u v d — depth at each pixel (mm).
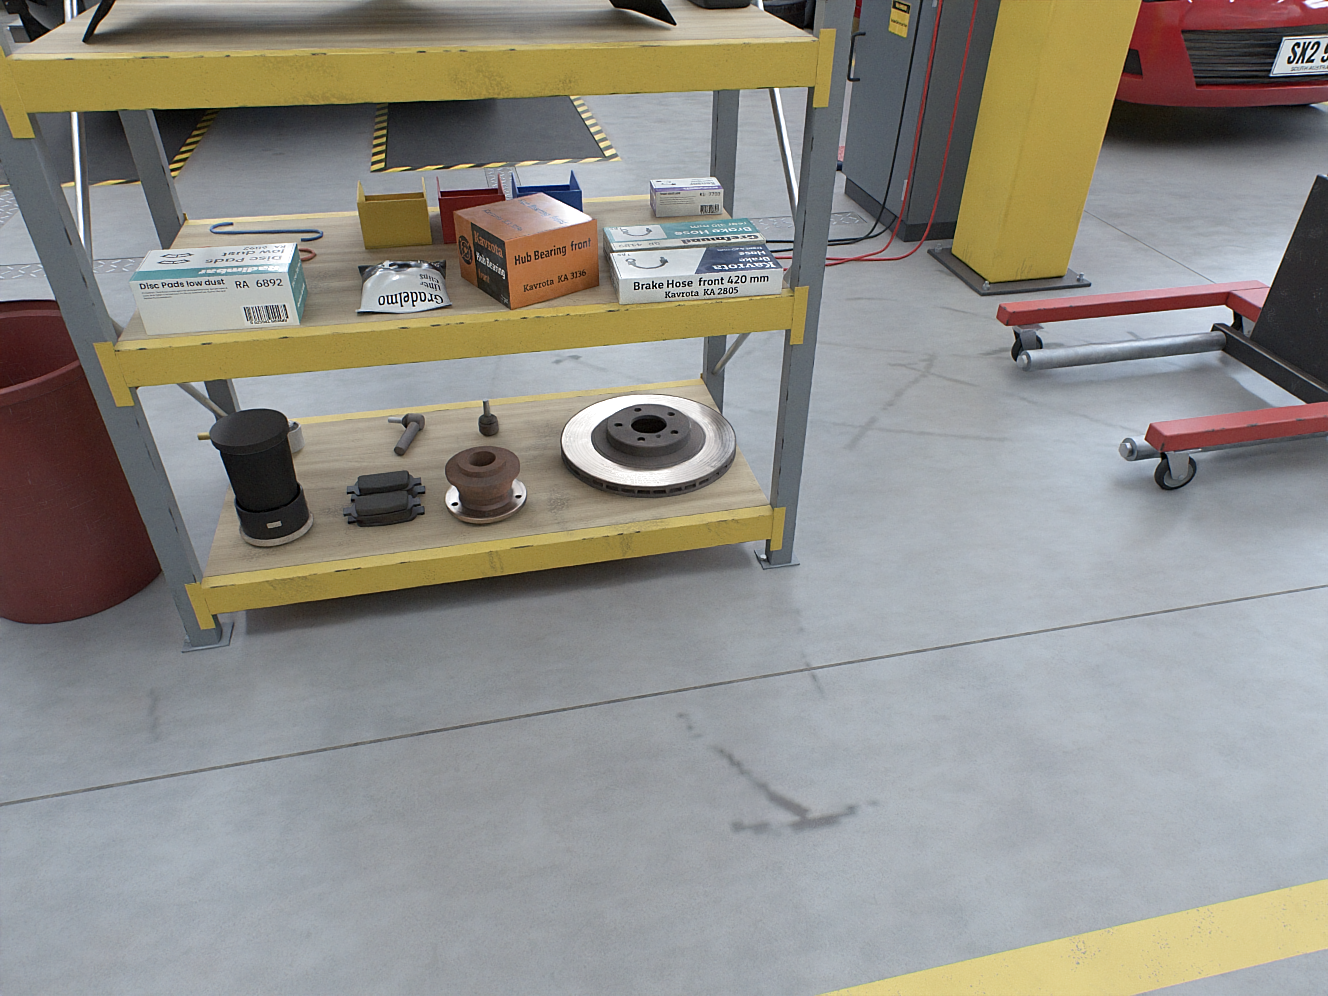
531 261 1291
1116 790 1286
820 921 1125
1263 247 3012
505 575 1639
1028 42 2407
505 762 1310
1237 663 1489
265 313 1243
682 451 1701
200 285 1206
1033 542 1737
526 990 1054
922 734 1361
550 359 2316
